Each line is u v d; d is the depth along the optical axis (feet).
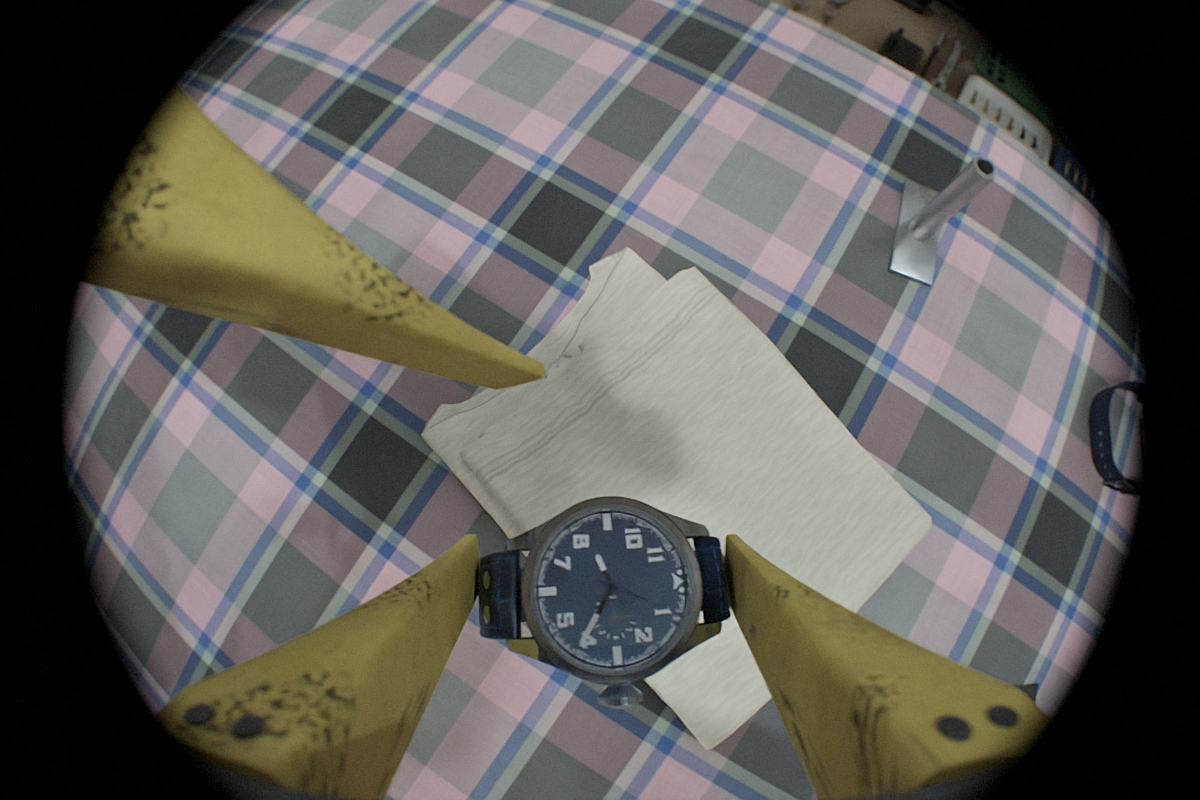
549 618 0.381
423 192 1.074
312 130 1.124
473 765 0.843
